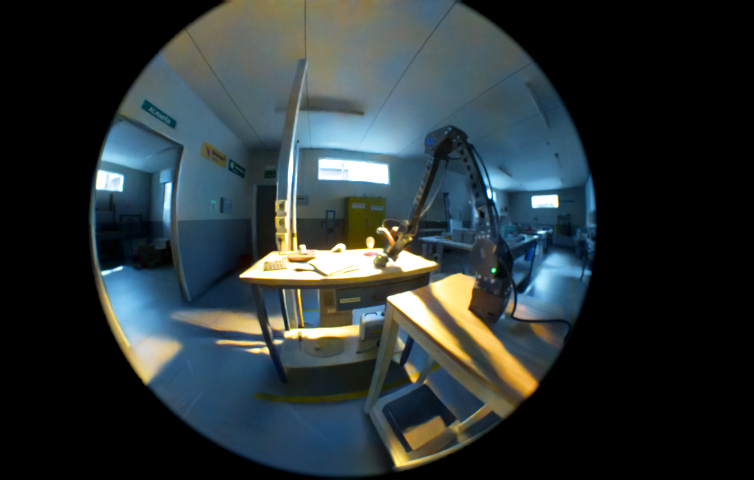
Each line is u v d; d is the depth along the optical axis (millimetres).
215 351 649
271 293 1867
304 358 708
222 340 798
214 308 1204
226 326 992
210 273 1730
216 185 1930
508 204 5316
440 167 4034
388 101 1641
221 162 1965
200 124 1200
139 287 794
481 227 256
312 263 676
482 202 249
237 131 2106
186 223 1280
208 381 368
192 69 500
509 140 1522
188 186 1269
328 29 572
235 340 856
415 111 1759
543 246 2224
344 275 594
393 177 3784
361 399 494
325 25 525
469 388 83
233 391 388
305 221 3448
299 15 384
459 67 711
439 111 1605
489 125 1439
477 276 235
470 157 267
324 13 394
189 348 539
